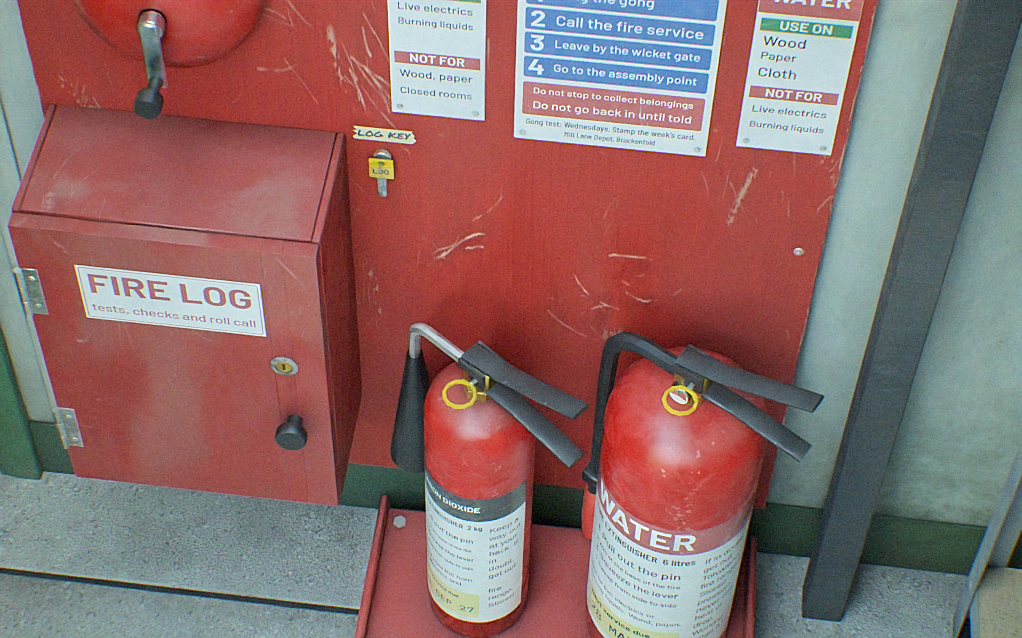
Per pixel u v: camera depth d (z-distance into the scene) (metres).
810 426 2.086
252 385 1.864
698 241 1.851
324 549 2.275
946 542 2.217
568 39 1.666
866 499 2.028
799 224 1.815
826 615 2.216
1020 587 2.119
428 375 2.069
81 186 1.746
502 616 2.127
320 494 1.999
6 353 2.148
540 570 2.210
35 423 2.258
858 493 2.021
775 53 1.650
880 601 2.244
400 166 1.820
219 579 2.248
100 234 1.716
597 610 2.094
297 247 1.710
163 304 1.781
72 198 1.737
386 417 2.138
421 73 1.719
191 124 1.796
